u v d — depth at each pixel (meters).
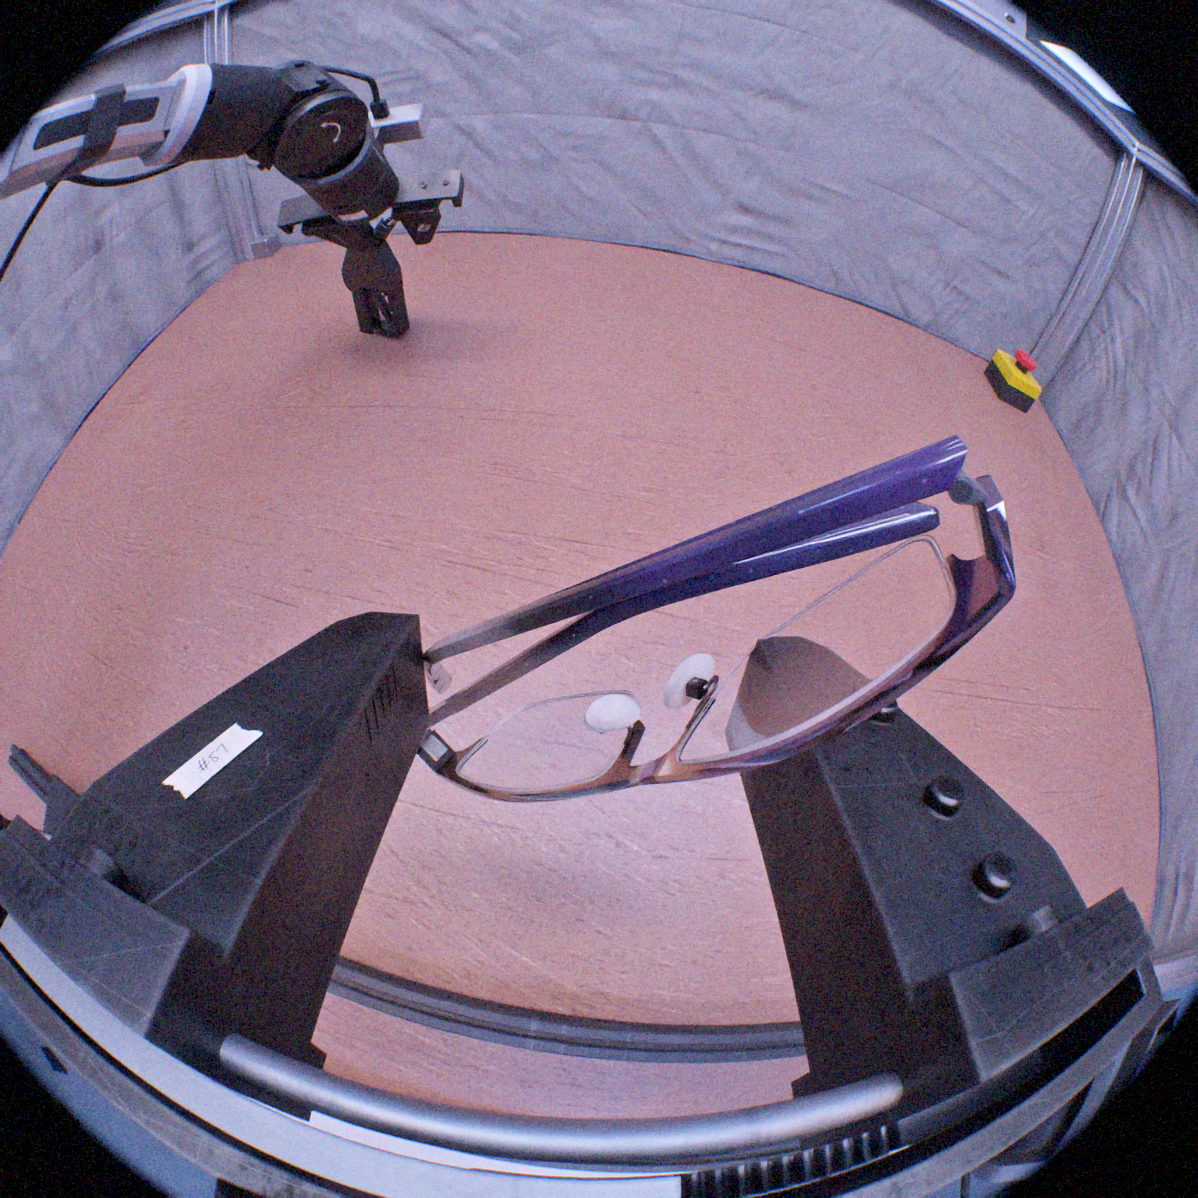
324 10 0.246
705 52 0.342
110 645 0.290
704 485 0.395
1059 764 0.289
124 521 0.348
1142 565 0.365
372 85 0.198
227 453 0.390
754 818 0.083
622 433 0.418
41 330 0.286
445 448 0.398
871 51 0.260
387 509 0.366
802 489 0.403
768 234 0.572
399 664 0.084
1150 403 0.319
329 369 0.450
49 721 0.247
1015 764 0.290
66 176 0.057
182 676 0.287
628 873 0.257
